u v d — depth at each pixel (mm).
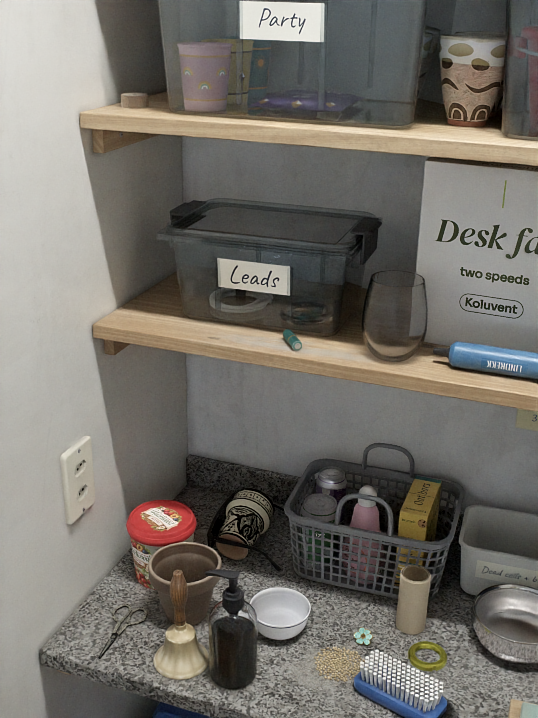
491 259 1215
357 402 1607
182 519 1473
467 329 1265
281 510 1706
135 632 1382
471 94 1134
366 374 1211
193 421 1750
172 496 1736
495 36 1150
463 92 1136
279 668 1315
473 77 1124
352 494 1413
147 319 1364
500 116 1251
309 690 1275
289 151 1479
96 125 1217
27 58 1096
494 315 1241
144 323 1349
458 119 1154
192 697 1261
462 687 1284
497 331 1248
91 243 1308
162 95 1396
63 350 1282
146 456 1598
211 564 1418
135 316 1375
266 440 1706
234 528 1542
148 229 1470
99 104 1268
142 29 1348
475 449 1558
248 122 1153
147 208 1455
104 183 1316
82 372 1342
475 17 1302
